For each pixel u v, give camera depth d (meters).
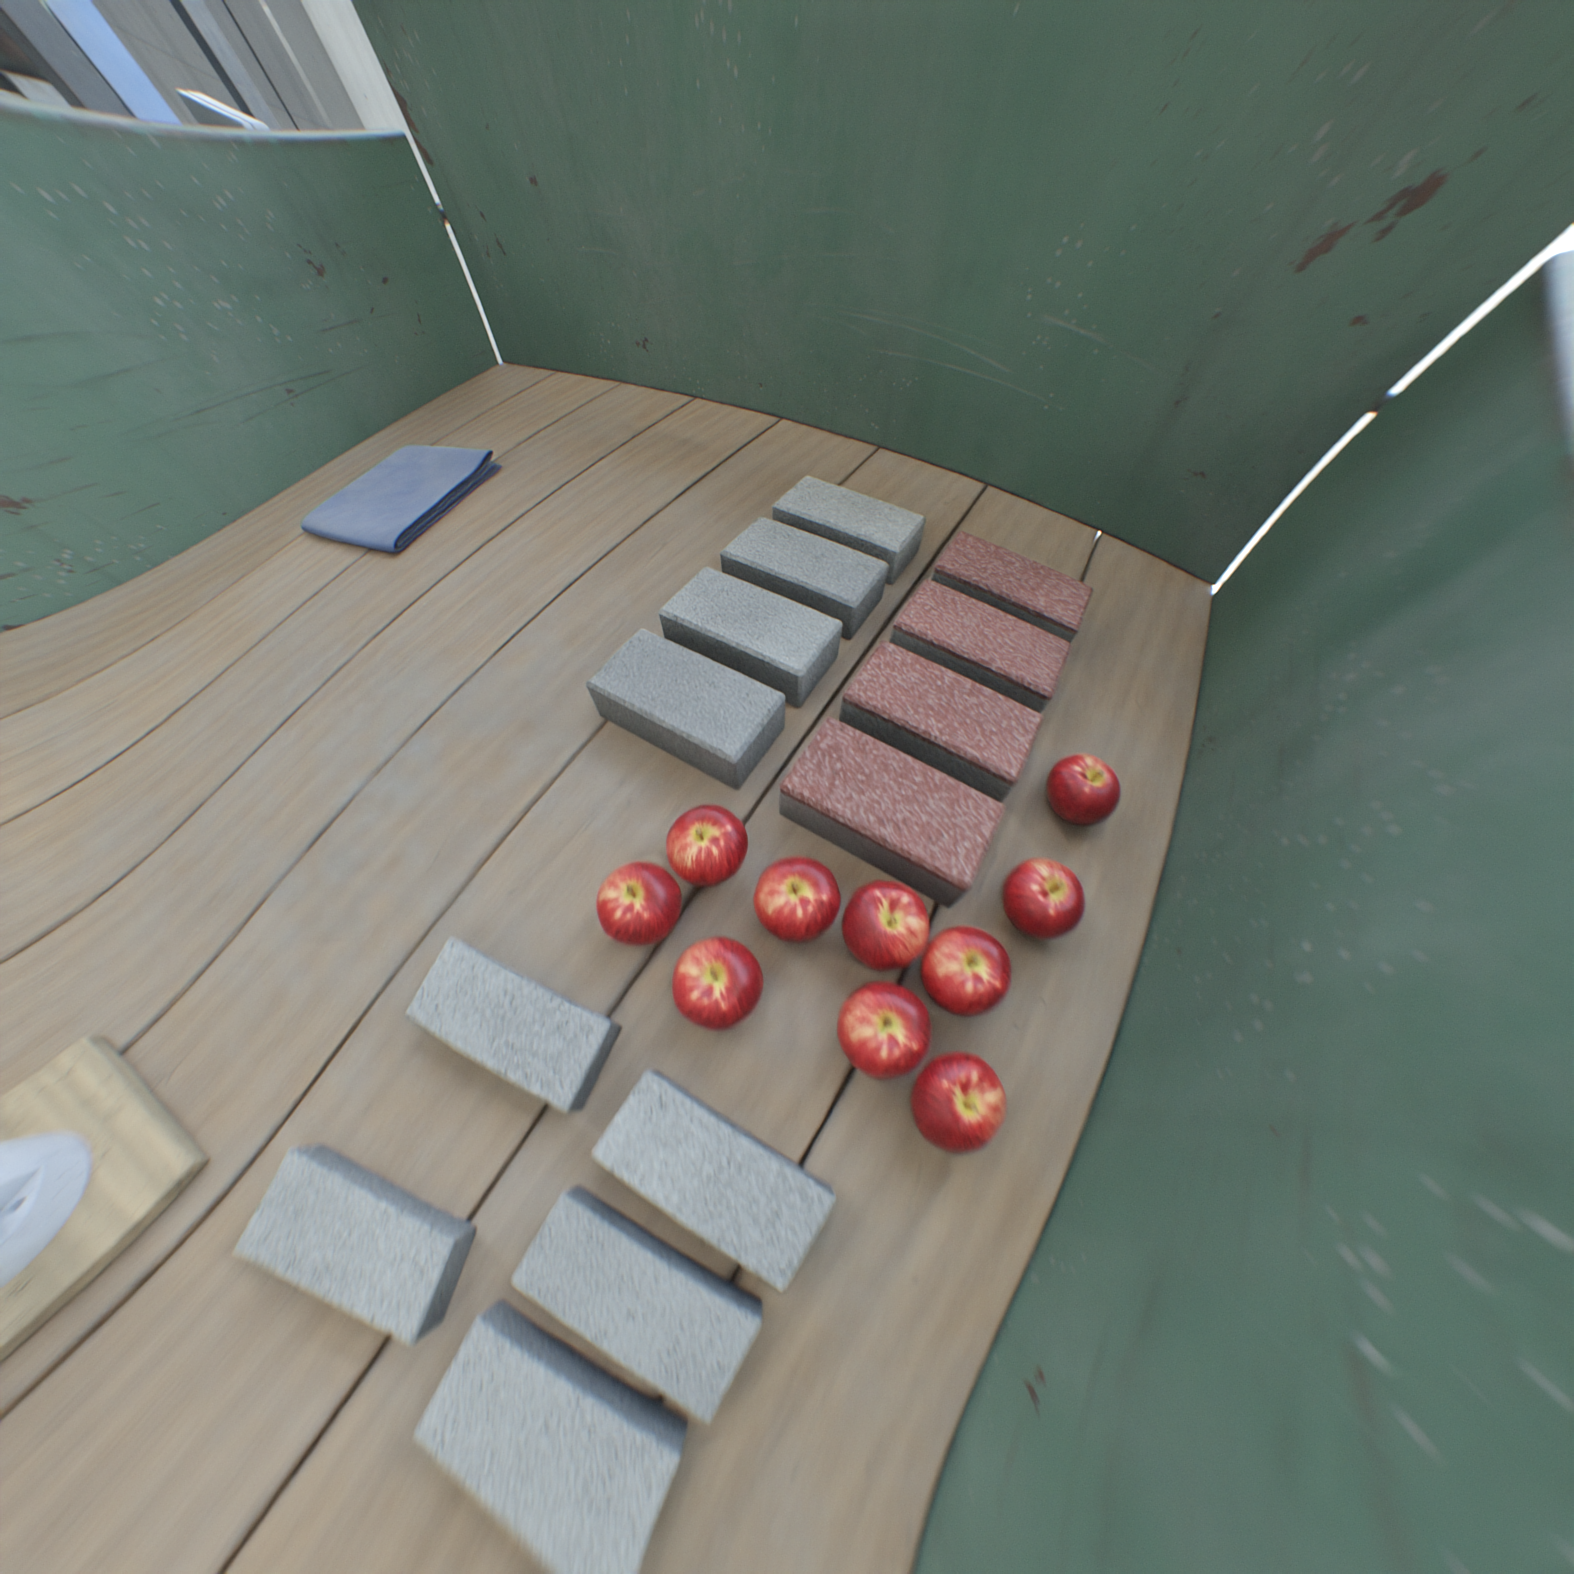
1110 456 0.675
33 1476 0.324
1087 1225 0.341
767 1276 0.342
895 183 0.548
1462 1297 0.160
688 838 0.466
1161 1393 0.220
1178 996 0.393
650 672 0.553
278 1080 0.424
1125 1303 0.267
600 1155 0.377
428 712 0.610
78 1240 0.358
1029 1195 0.394
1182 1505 0.196
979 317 0.620
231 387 0.756
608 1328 0.324
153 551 0.768
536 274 0.874
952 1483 0.303
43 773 0.579
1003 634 0.581
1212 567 0.709
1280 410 0.527
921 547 0.739
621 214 0.722
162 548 0.775
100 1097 0.400
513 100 0.686
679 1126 0.387
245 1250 0.336
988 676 0.573
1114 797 0.487
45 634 0.697
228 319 0.727
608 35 0.589
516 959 0.481
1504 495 0.303
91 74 0.845
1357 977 0.238
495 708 0.610
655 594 0.692
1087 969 0.476
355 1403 0.327
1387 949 0.229
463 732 0.595
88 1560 0.309
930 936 0.492
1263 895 0.346
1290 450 0.548
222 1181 0.386
